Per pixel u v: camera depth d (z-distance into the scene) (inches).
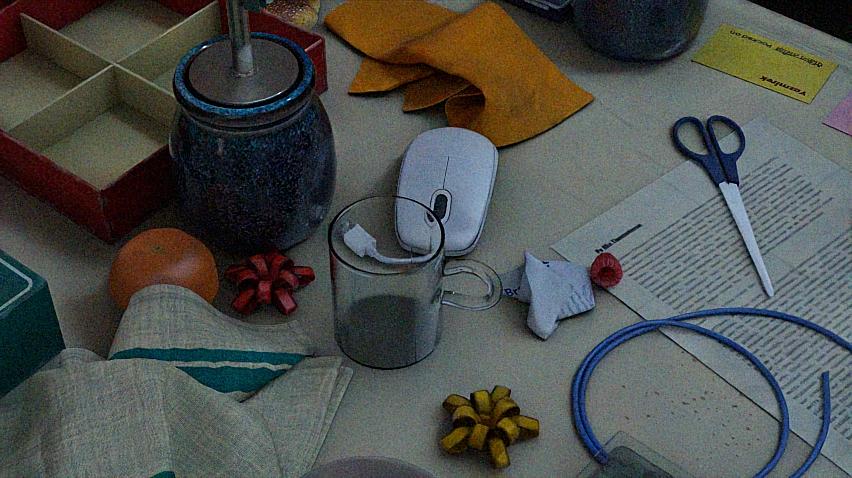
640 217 32.91
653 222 32.78
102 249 31.93
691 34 37.37
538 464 27.29
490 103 34.26
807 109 36.34
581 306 30.12
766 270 31.55
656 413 28.32
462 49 35.98
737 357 29.48
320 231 32.48
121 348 27.53
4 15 36.58
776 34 39.03
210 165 29.48
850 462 27.34
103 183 33.50
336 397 28.47
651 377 29.07
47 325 28.62
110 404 26.08
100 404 26.12
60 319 30.20
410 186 32.00
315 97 30.45
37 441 26.05
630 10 36.17
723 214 33.03
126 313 28.29
